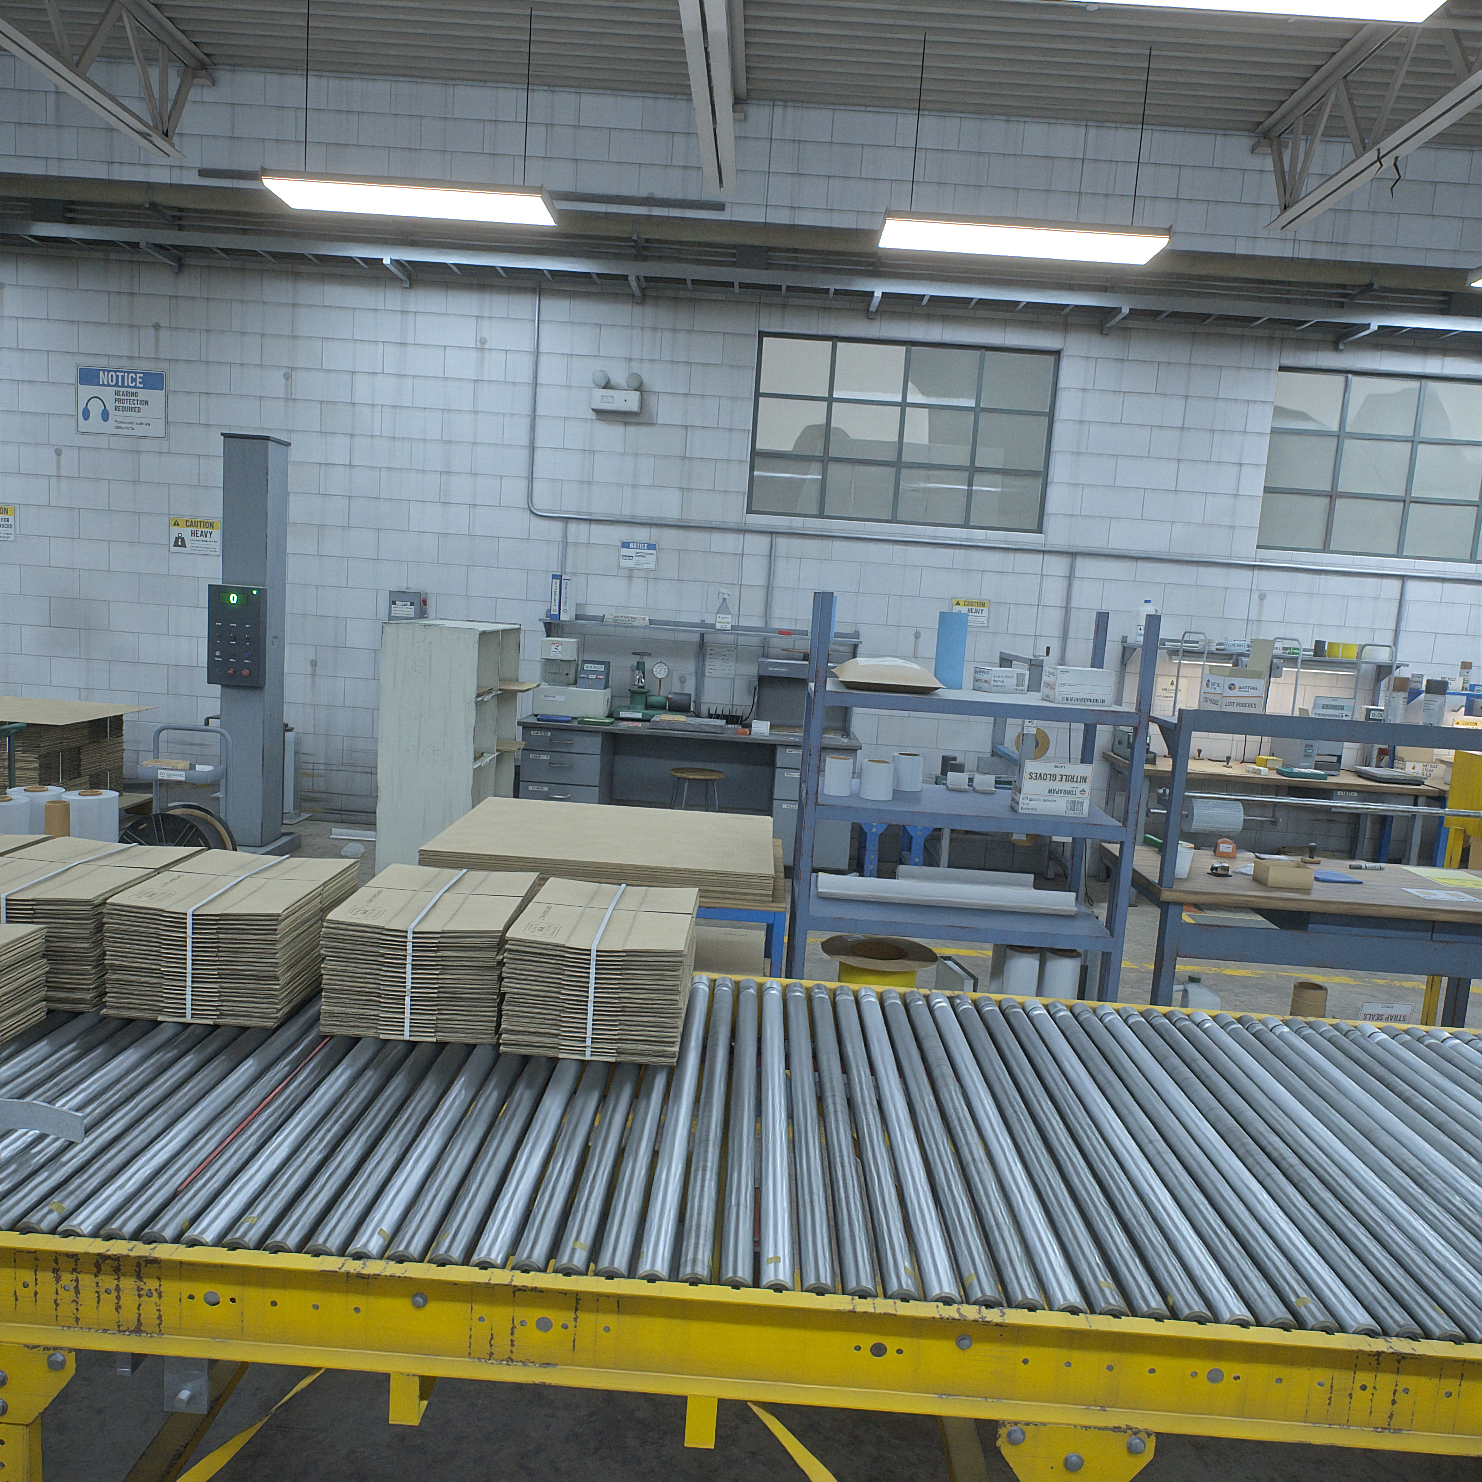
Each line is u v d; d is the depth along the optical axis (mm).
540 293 7439
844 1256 1618
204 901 2275
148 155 7380
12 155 7397
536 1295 1543
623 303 7436
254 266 7453
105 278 7481
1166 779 7754
